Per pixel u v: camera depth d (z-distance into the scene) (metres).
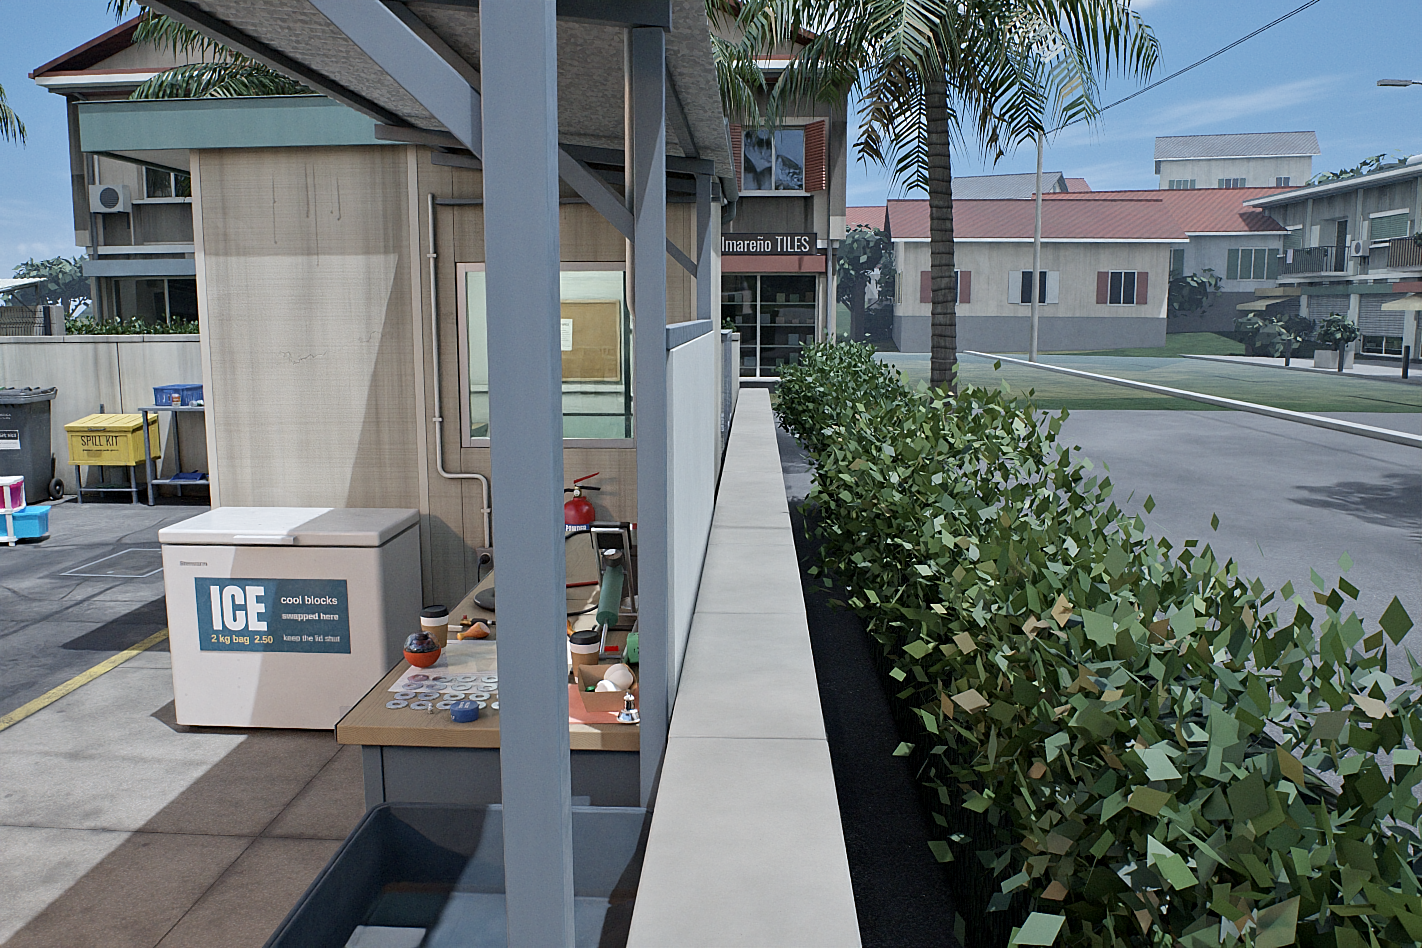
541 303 0.827
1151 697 1.331
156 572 7.060
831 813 1.503
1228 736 1.206
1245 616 1.605
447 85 0.815
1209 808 1.055
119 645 5.495
